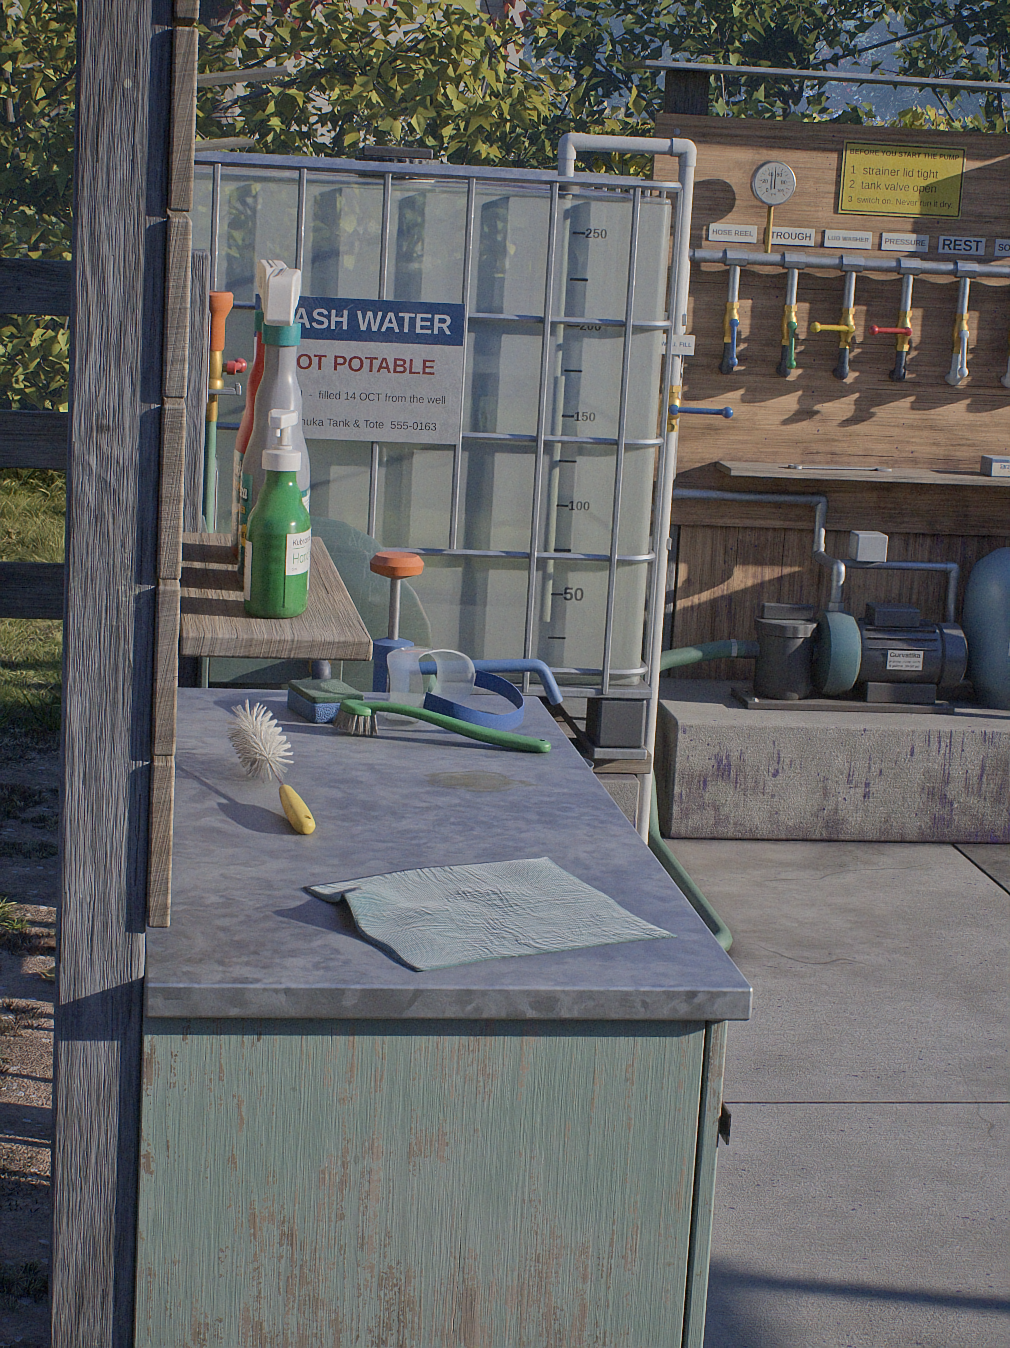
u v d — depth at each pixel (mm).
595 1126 2161
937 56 11881
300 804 2560
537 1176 2163
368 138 22333
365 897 2274
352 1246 2151
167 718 2037
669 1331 2210
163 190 1960
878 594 6398
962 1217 3891
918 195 6185
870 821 6010
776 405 6242
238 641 2033
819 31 11315
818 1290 3609
